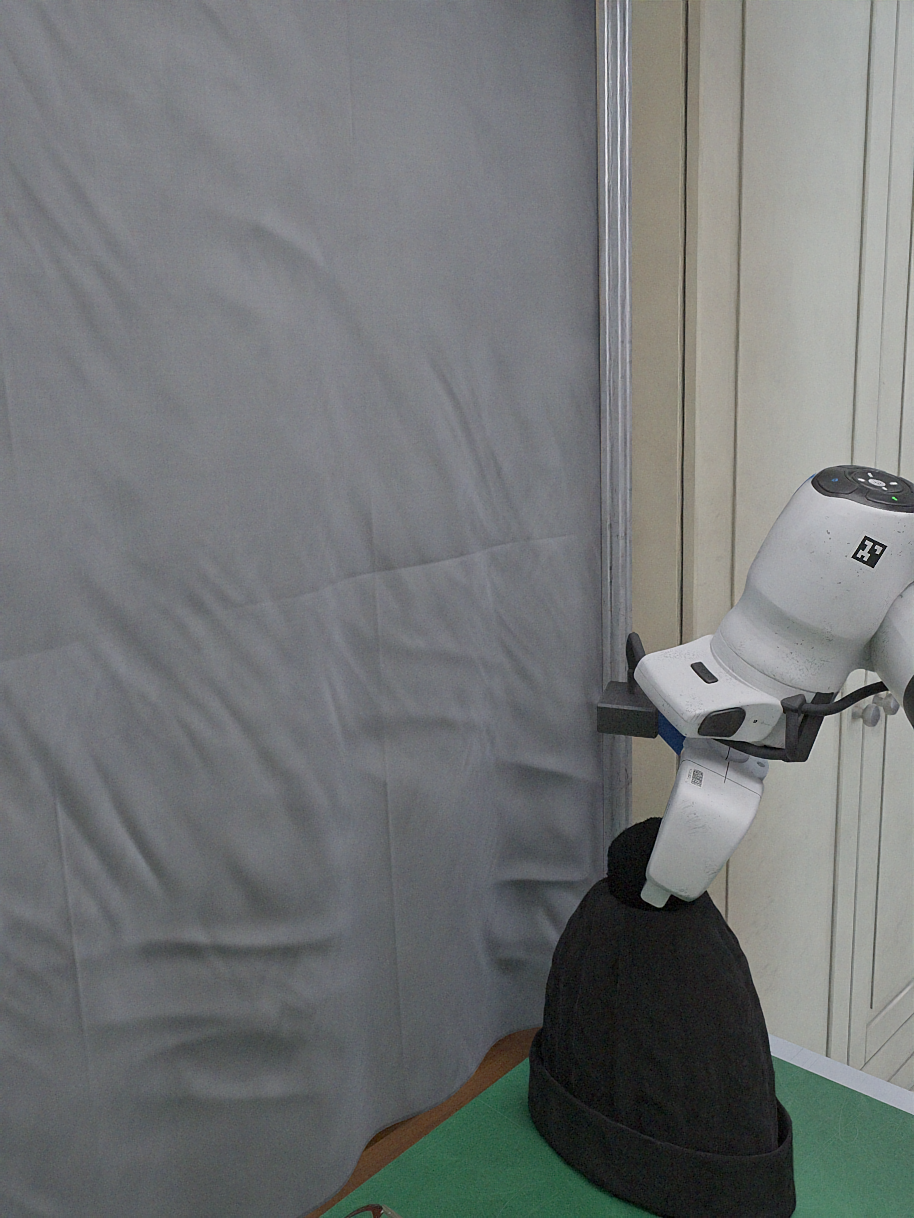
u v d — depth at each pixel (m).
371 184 0.762
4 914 0.608
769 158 1.067
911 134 1.277
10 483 0.584
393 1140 0.941
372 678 0.826
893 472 1.362
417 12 0.766
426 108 0.782
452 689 0.877
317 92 0.715
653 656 0.715
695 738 0.757
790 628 0.674
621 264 0.914
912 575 0.681
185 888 0.715
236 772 0.724
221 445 0.686
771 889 1.272
